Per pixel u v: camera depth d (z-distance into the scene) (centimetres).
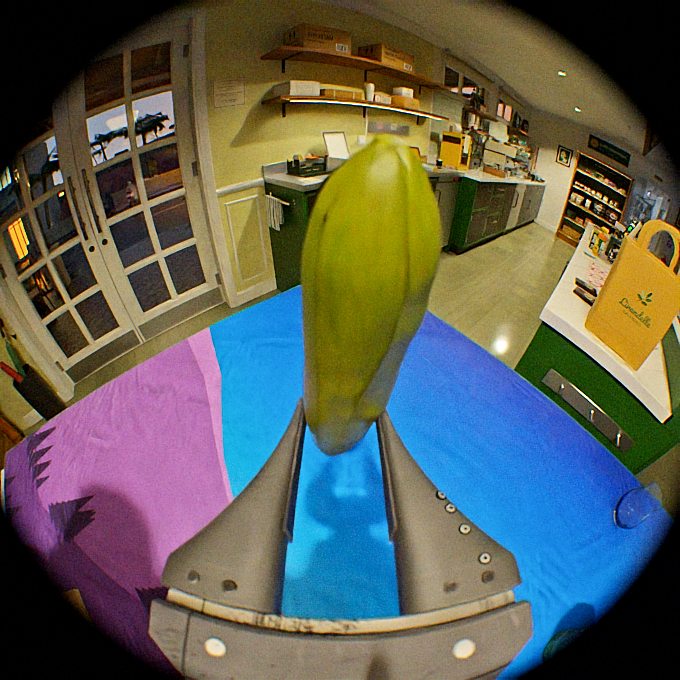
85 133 66.3
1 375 74.8
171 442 41.9
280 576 6.2
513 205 305.7
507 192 269.8
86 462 34.9
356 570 29.2
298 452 10.9
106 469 35.2
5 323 70.8
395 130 192.4
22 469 27.0
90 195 89.1
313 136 157.1
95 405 45.0
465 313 201.1
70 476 31.5
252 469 40.1
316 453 42.9
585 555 23.4
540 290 236.3
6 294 67.3
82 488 30.7
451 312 201.3
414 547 6.7
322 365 7.8
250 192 157.4
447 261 262.3
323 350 7.2
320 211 5.1
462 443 43.7
